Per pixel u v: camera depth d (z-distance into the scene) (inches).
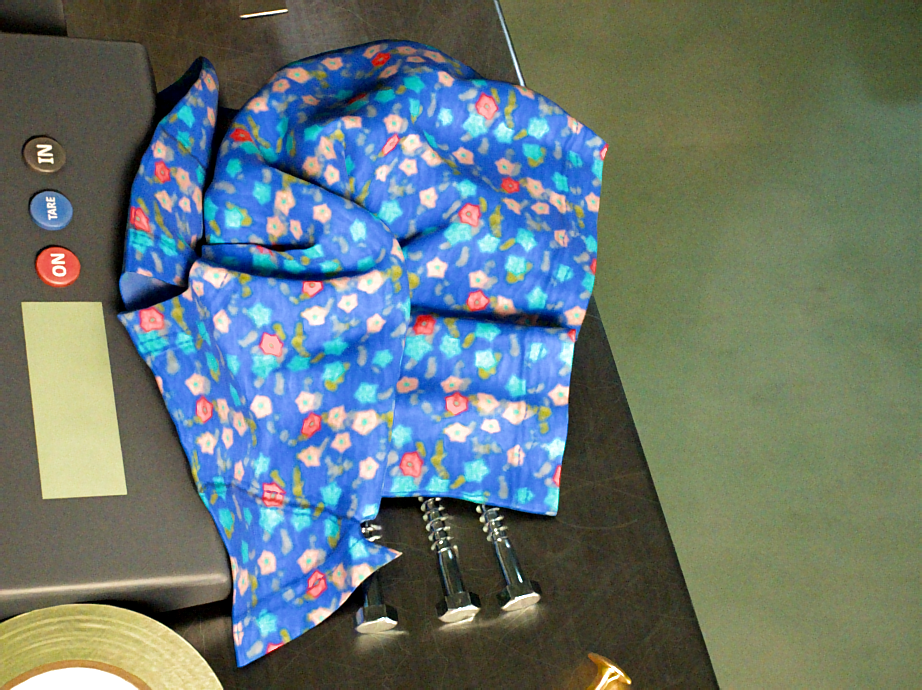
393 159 27.91
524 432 26.41
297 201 26.76
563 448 26.52
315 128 27.21
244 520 25.37
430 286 27.62
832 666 58.91
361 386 26.14
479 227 27.74
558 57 70.39
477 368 26.55
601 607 25.67
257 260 27.25
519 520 26.29
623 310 65.11
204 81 28.76
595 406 27.16
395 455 26.33
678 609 25.66
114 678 23.49
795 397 63.49
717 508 61.50
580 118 69.04
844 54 70.50
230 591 24.87
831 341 64.54
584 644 25.41
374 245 26.72
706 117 69.08
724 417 63.12
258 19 30.56
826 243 66.46
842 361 64.17
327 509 25.89
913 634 59.42
